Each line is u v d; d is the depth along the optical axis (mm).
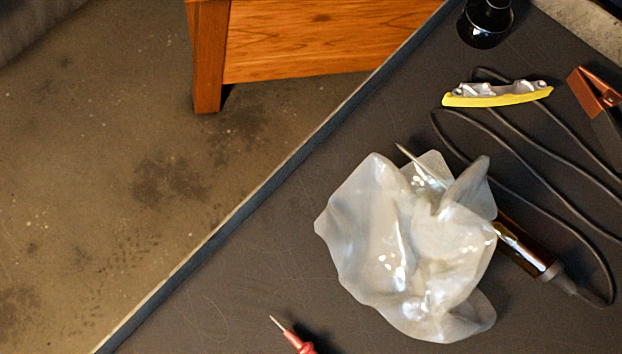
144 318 454
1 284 1394
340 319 465
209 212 1479
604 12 538
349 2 1305
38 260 1417
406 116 529
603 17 541
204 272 472
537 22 571
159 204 1480
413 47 547
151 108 1570
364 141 519
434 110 528
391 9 1342
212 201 1490
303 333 460
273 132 1564
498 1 528
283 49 1406
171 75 1606
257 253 480
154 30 1652
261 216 491
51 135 1529
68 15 1655
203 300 465
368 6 1324
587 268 489
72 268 1415
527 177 515
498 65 552
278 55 1421
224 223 452
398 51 514
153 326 456
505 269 486
